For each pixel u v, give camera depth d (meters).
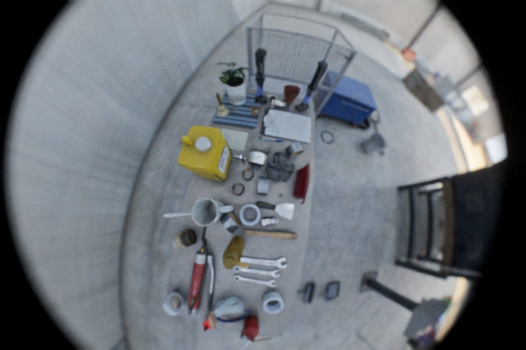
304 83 1.117
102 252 0.846
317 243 1.275
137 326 0.759
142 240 1.224
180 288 0.455
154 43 1.040
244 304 0.446
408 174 1.541
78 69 0.367
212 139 0.419
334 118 1.806
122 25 0.518
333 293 1.067
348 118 1.603
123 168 1.216
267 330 0.393
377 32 4.339
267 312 0.431
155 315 0.896
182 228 0.551
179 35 1.354
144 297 0.972
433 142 1.854
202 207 0.515
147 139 1.542
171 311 0.332
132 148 1.311
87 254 0.637
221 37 2.555
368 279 1.079
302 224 0.567
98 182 0.880
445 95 3.219
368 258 1.182
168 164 1.536
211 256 0.496
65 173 0.496
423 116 2.150
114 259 1.004
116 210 1.135
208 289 0.464
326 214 1.374
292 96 0.722
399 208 1.367
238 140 0.695
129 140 1.239
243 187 0.603
